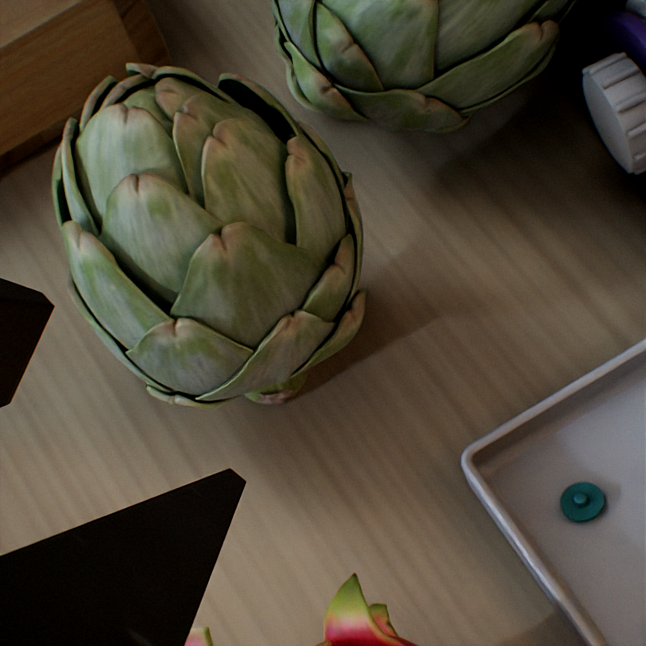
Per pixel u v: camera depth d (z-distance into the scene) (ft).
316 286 1.613
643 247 1.861
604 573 1.660
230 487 0.407
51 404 1.932
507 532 1.677
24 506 1.869
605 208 1.899
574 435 1.746
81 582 0.327
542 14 1.773
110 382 1.929
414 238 1.937
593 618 1.639
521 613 1.673
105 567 0.337
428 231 1.938
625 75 1.709
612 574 1.658
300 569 1.752
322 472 1.806
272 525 1.786
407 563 1.728
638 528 1.677
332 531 1.767
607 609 1.640
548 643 1.650
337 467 1.805
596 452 1.730
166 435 1.875
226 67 2.141
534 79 2.018
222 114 1.554
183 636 0.332
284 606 1.735
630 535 1.675
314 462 1.814
